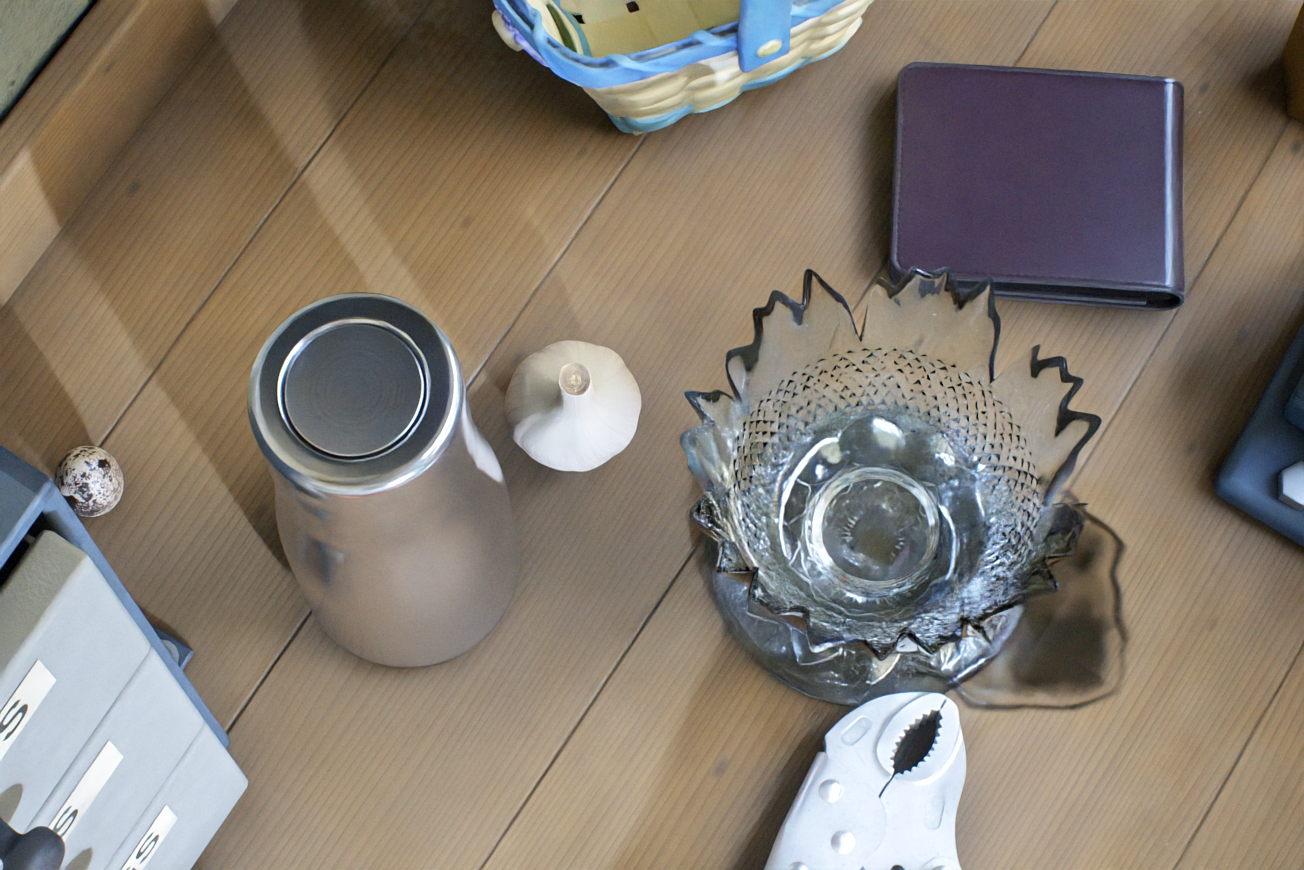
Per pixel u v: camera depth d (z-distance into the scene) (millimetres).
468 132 1066
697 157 1061
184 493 1017
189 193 1058
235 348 1036
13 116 993
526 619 999
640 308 1040
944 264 1025
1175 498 1012
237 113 1070
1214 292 1040
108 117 1035
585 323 1038
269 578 1005
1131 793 974
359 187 1058
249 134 1067
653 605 1000
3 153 988
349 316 831
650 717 986
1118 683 988
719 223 1051
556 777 979
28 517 700
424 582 898
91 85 1006
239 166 1062
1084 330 1035
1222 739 980
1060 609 997
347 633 952
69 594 705
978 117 1045
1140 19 1080
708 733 984
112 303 1043
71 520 728
